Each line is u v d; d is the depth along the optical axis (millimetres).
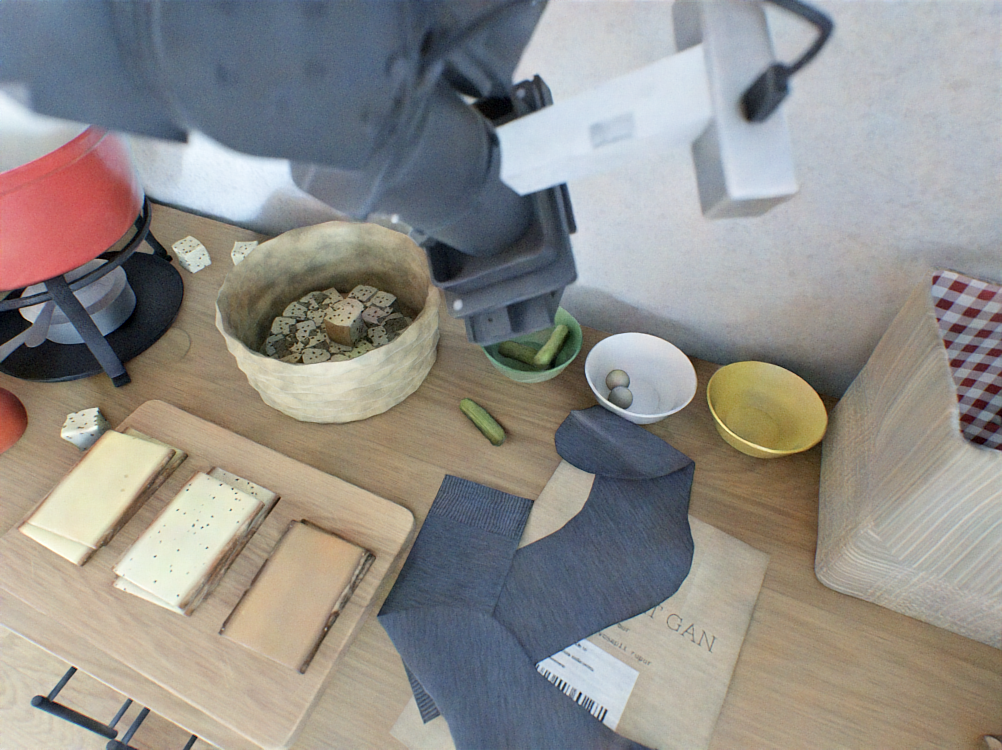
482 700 375
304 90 157
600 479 483
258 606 399
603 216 531
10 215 424
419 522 467
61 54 127
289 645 383
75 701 1115
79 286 491
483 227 268
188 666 384
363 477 493
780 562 445
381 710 381
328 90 163
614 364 553
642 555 443
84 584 419
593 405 542
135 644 393
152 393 552
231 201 717
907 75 374
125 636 396
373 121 177
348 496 464
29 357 570
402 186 216
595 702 381
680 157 467
